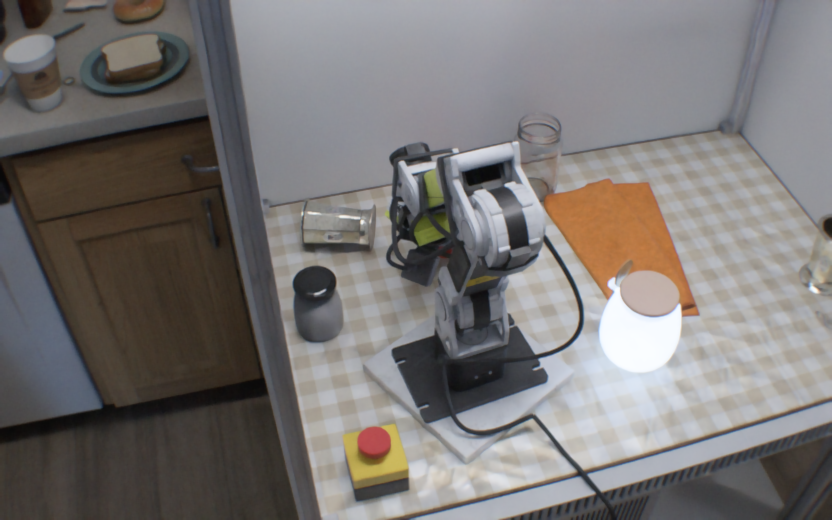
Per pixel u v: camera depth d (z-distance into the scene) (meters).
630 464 1.069
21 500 1.871
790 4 1.318
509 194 0.869
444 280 1.026
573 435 1.098
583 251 1.332
